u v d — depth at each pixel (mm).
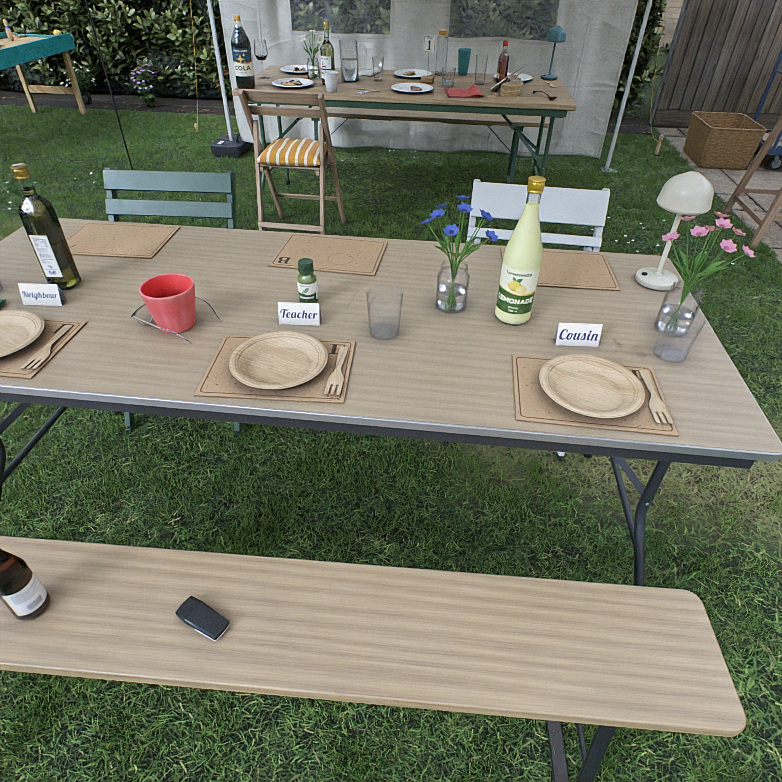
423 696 904
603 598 1042
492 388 1059
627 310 1287
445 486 1835
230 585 1052
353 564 1091
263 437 1999
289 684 915
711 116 4615
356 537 1665
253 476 1856
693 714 889
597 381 1071
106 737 1252
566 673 935
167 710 1297
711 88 5117
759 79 5028
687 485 1853
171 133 4924
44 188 3864
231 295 1314
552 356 1142
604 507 1777
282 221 3485
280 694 920
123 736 1252
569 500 1779
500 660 951
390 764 1219
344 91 3007
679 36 4895
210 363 1101
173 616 1003
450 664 944
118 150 4546
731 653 1420
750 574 1592
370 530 1695
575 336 1164
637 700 904
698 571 1583
